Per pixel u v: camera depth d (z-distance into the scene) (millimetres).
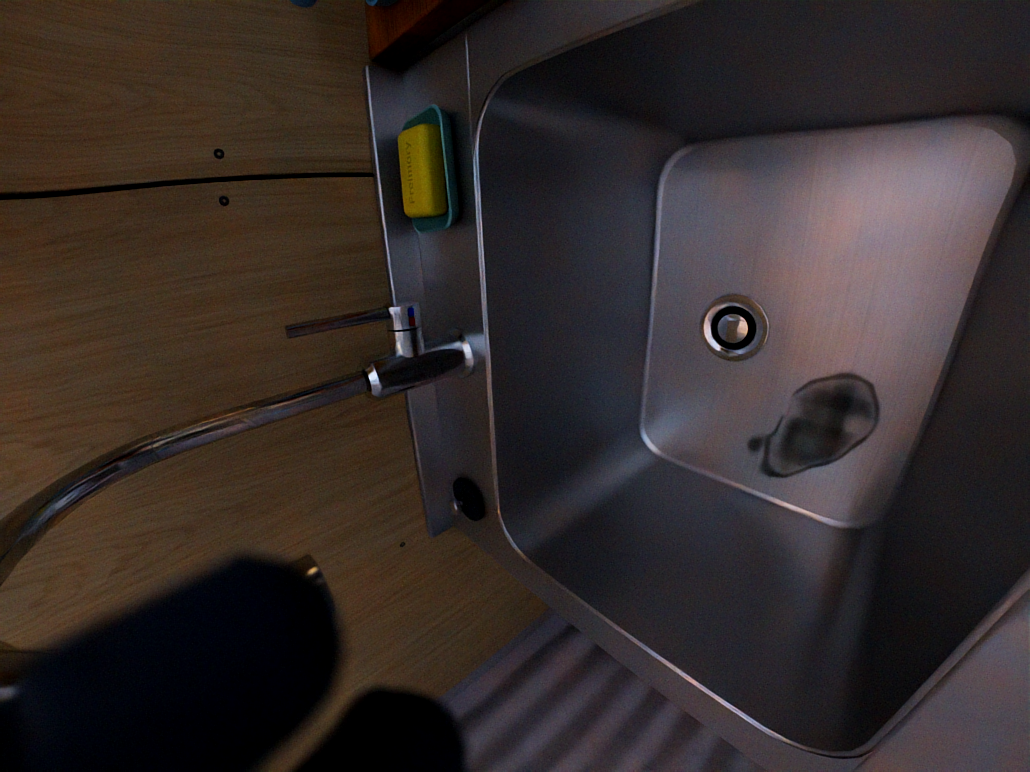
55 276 234
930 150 263
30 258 221
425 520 545
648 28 188
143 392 293
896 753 179
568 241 397
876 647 242
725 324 449
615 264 453
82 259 242
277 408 293
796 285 380
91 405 268
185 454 326
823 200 337
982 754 152
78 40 206
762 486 469
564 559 431
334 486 437
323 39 304
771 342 417
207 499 348
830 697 245
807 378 397
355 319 321
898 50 177
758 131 350
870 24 158
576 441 506
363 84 335
